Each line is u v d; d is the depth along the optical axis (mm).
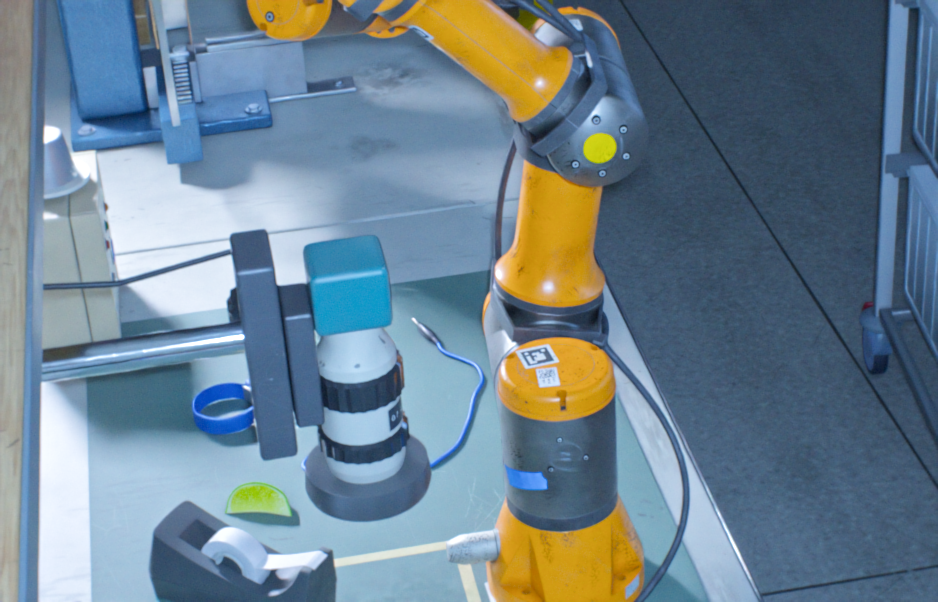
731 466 3266
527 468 1527
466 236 2136
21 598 916
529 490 1537
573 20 1525
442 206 2198
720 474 3249
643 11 4905
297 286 1421
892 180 3238
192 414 1867
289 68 2440
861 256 3822
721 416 3390
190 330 1403
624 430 1803
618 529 1572
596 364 1520
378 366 1416
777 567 3037
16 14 1535
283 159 2320
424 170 2275
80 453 1829
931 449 3273
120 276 2106
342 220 2184
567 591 1559
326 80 2488
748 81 4524
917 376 3180
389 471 1464
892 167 3221
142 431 1848
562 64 1409
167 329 2002
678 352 3570
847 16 4803
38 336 1154
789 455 3282
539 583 1566
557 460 1513
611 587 1571
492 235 2134
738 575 1623
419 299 2023
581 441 1508
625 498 1716
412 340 1956
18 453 1024
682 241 3914
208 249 2145
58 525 1736
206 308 2039
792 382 3466
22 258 1201
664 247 3898
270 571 1618
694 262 3841
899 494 3175
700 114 4393
